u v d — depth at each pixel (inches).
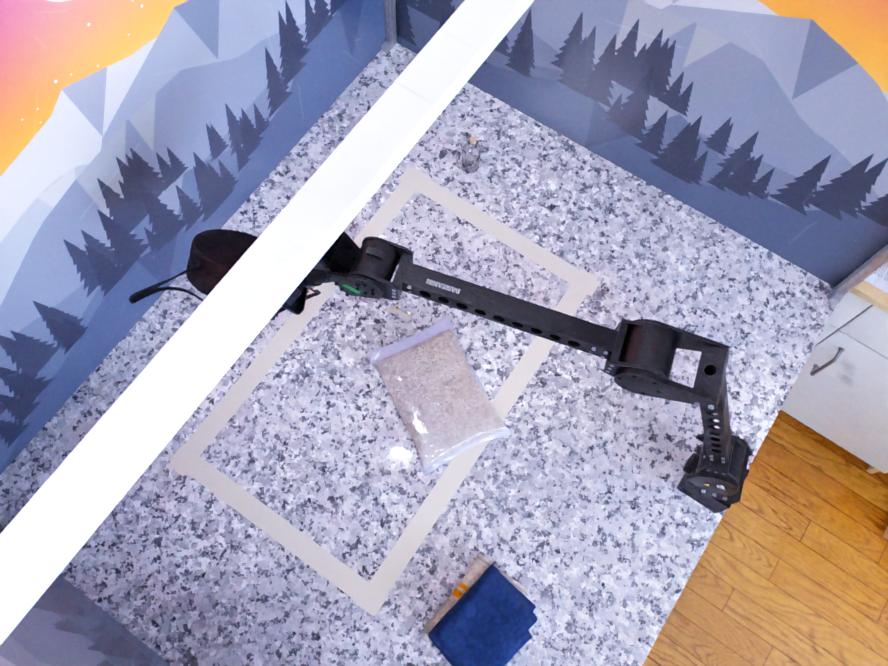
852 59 46.04
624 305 62.27
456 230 64.70
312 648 52.85
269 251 18.87
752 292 62.74
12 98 39.40
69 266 50.60
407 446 57.99
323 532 55.67
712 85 53.85
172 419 17.34
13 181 42.51
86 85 43.17
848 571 86.78
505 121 68.72
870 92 47.06
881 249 56.48
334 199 19.41
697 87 54.79
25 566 16.16
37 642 38.71
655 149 62.53
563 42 59.08
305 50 60.55
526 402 59.28
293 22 57.02
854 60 46.01
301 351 60.71
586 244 64.27
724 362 39.57
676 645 83.89
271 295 18.44
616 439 58.25
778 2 45.94
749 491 89.99
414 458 57.66
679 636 84.23
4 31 36.87
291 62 59.79
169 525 55.80
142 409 17.40
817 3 44.55
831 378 79.08
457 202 65.66
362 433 58.33
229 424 58.54
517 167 66.98
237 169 61.71
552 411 59.03
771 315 62.01
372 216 65.15
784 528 88.48
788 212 59.30
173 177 54.96
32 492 56.61
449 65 20.95
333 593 54.15
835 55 46.48
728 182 60.57
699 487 52.87
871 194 53.20
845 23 44.51
